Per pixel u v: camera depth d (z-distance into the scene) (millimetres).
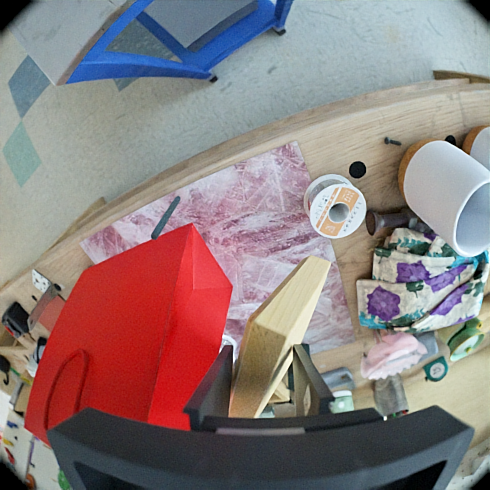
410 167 189
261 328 98
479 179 121
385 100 207
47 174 1013
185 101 849
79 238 294
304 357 107
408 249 243
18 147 904
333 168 232
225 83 808
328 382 482
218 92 829
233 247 287
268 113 871
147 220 271
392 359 319
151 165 1003
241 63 760
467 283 220
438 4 434
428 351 401
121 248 296
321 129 211
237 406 121
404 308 267
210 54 576
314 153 225
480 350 464
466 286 222
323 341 387
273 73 778
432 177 161
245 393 115
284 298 118
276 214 261
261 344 101
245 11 461
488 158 149
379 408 435
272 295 122
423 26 547
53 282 352
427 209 172
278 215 262
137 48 705
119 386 142
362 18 598
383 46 656
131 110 861
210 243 286
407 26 571
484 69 562
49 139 903
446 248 217
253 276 311
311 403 74
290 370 347
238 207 259
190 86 814
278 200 252
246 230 274
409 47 631
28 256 1361
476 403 360
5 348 817
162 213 266
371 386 515
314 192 231
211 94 833
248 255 293
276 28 609
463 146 187
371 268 300
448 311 250
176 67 402
